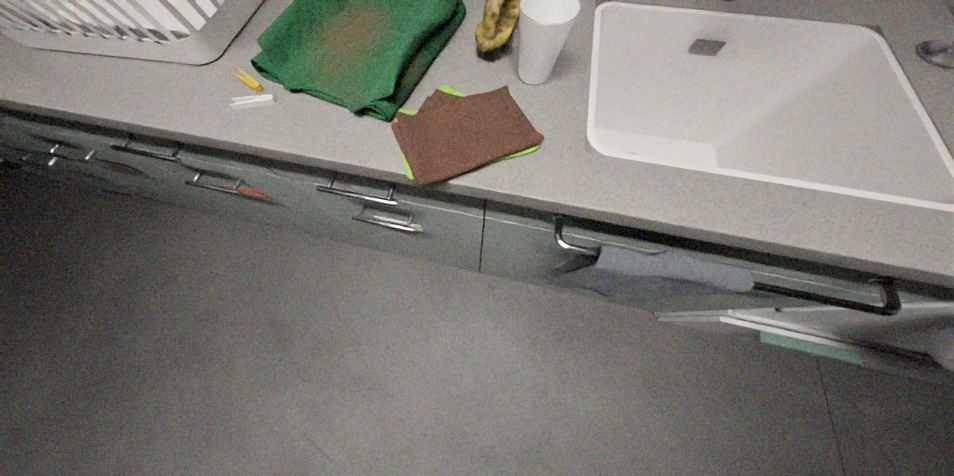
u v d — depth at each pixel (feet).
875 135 1.344
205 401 3.411
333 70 1.393
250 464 3.145
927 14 1.472
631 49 1.801
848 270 1.246
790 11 1.518
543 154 1.186
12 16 1.362
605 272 1.365
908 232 0.998
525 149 1.172
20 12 1.326
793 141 1.722
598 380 3.369
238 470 3.126
